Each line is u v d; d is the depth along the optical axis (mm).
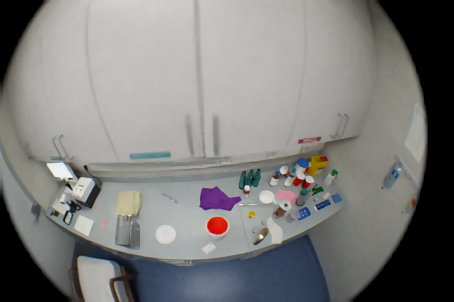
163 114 386
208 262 961
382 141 357
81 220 567
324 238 788
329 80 363
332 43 274
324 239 782
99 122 363
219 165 926
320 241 828
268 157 930
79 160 436
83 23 162
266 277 799
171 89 348
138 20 223
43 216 348
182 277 866
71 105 301
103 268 491
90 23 174
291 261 893
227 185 992
